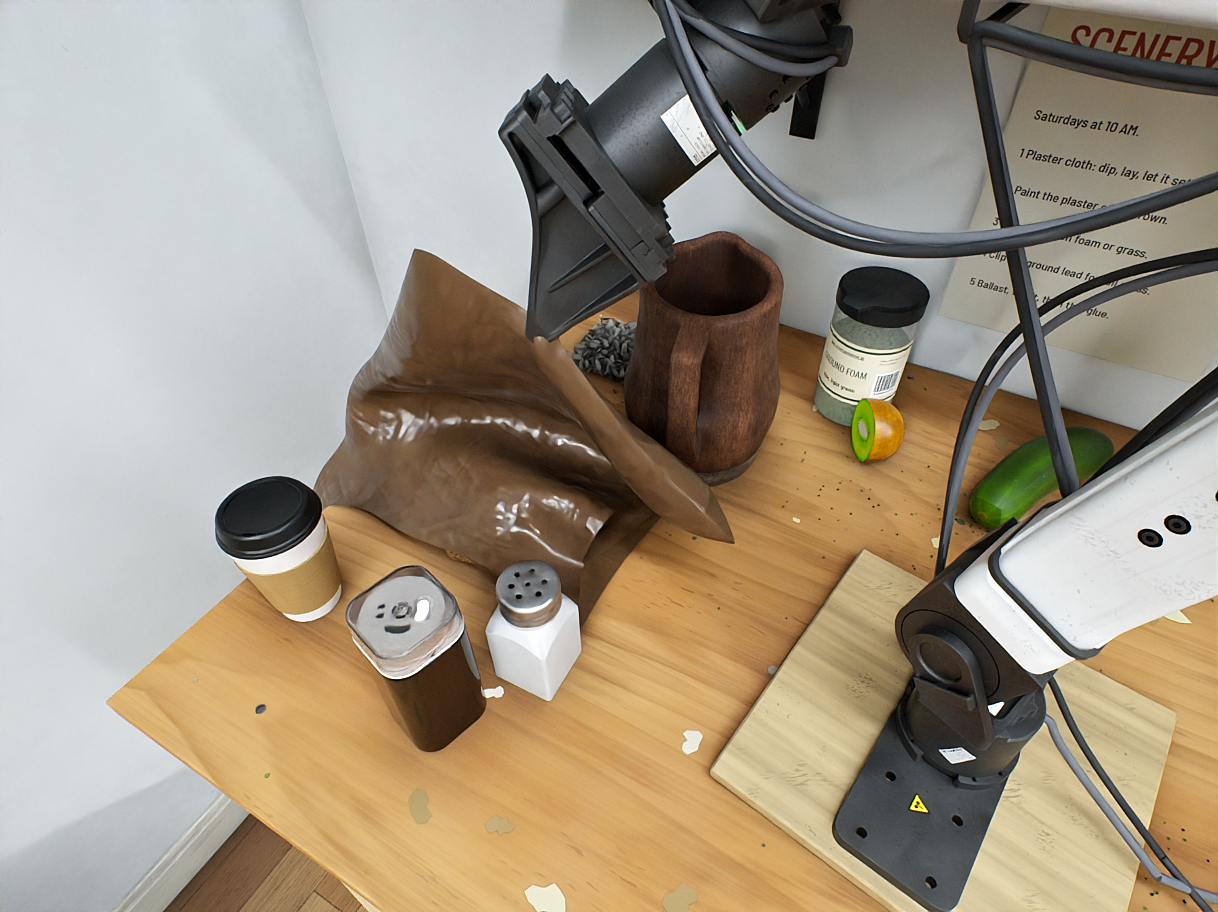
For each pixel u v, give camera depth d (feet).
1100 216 0.733
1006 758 1.352
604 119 1.110
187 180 2.716
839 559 1.898
